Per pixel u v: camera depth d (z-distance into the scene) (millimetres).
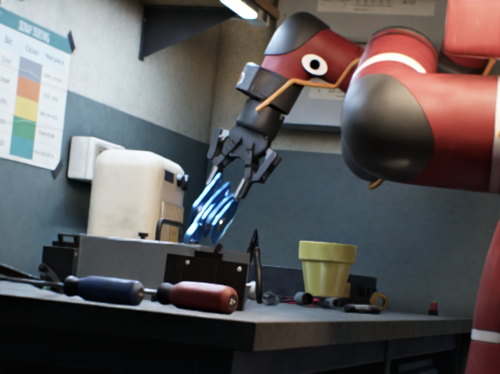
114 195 2108
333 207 3041
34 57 2231
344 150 1940
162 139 2842
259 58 3114
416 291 2974
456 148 1455
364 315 2078
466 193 2952
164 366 1326
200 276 1590
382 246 3002
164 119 2843
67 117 2380
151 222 2107
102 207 2111
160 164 2118
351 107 1500
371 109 1472
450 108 1455
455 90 1466
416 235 2981
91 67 2460
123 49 2596
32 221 2283
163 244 1695
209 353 1311
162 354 1327
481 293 1405
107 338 1346
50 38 2282
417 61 1643
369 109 1474
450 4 1462
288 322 1382
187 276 1591
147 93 2737
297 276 2610
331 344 1579
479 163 1459
